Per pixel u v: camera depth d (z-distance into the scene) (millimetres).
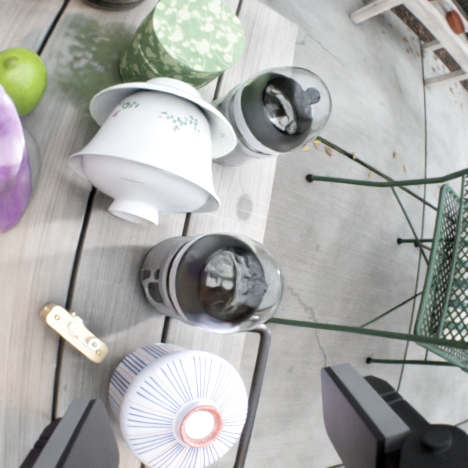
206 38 258
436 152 1691
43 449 62
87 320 286
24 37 256
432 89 1742
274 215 1107
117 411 253
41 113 269
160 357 247
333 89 1282
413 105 1599
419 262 1551
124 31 307
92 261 291
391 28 1575
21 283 259
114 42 301
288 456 1112
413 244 1516
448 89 1873
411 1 1168
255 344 1055
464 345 613
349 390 76
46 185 272
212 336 346
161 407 230
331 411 86
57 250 276
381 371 1379
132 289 308
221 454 257
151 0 321
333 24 1320
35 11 259
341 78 1312
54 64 273
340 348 1245
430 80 1671
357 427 67
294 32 422
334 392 82
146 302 314
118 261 302
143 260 314
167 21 241
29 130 264
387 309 1398
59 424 73
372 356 1345
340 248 1255
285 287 1120
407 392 1495
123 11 306
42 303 267
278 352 1098
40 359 262
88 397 281
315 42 1251
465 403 1913
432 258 806
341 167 1277
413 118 1586
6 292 251
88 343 253
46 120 271
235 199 366
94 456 73
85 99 289
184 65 249
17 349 253
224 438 254
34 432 251
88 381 282
